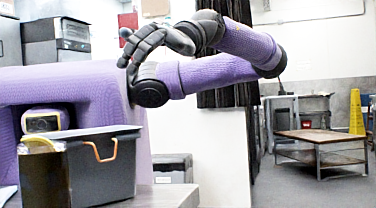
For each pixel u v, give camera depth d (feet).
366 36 25.302
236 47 2.616
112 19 27.557
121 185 2.537
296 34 26.402
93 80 3.062
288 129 25.203
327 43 25.924
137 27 10.956
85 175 2.379
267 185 14.243
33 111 3.086
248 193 10.049
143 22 10.524
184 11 10.226
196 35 2.229
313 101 26.340
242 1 9.503
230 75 3.245
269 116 20.644
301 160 15.652
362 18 25.305
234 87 9.700
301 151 17.768
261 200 12.399
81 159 2.352
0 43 14.320
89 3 24.466
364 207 10.955
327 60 25.989
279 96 20.454
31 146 1.781
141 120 3.804
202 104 9.939
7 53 14.656
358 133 23.549
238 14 9.588
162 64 3.406
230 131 10.084
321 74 26.131
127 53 1.943
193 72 3.314
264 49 2.825
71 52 15.808
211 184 10.282
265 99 20.437
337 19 25.696
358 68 25.527
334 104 26.011
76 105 3.196
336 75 25.895
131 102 3.436
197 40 2.237
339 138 14.456
